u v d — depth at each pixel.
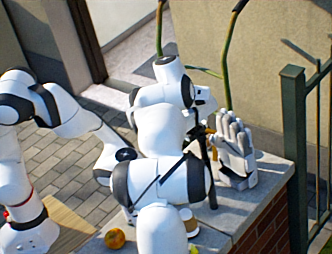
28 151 3.747
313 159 2.967
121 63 4.446
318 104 2.199
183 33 2.999
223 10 2.718
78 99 4.140
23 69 1.648
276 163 2.137
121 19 4.660
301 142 2.117
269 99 2.905
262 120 3.042
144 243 1.185
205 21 2.840
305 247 2.550
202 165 1.214
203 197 1.209
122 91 4.129
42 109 1.595
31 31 3.981
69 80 4.072
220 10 2.730
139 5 4.779
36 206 1.891
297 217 2.377
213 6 2.742
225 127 1.929
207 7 2.771
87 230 2.009
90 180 3.424
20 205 1.823
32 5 3.759
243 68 2.881
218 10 2.738
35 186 3.462
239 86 2.985
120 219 2.038
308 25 2.464
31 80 1.639
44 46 4.000
